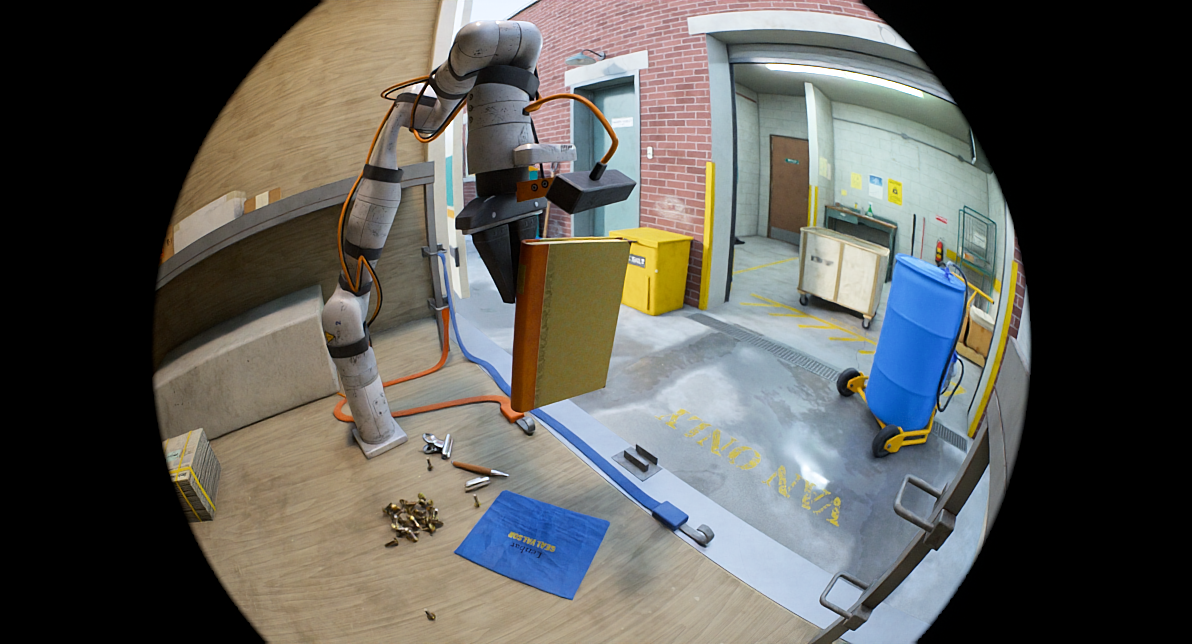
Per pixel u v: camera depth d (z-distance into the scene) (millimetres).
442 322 1130
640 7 2327
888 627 280
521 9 3473
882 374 1504
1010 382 103
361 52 800
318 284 1091
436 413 885
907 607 618
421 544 539
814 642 296
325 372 889
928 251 3970
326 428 790
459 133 1290
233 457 600
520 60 328
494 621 423
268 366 753
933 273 1140
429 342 1238
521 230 430
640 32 2489
